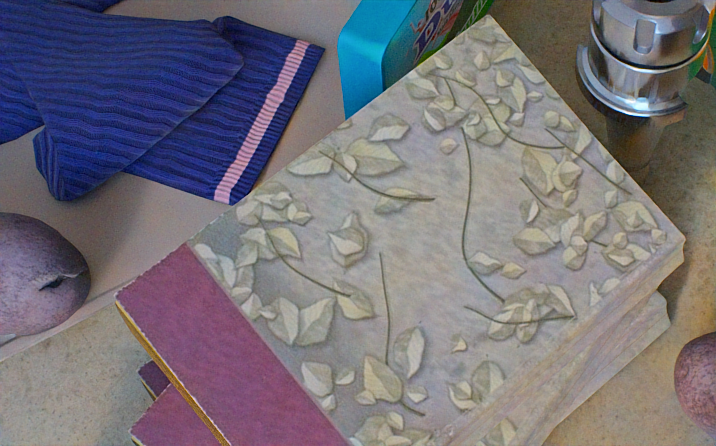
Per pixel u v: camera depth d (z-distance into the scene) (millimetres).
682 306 509
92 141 543
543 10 588
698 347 465
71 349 522
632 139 498
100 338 524
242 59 563
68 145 541
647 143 502
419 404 433
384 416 431
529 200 461
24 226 506
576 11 586
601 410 490
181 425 447
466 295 447
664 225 462
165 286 437
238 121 563
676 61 443
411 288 447
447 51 472
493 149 465
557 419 465
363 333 440
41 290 498
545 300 449
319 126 564
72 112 546
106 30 579
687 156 543
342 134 460
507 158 465
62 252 505
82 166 540
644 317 488
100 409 508
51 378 517
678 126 551
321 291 443
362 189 455
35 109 576
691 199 533
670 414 487
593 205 462
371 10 493
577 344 454
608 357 486
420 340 441
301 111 569
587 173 466
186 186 550
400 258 450
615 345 484
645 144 502
